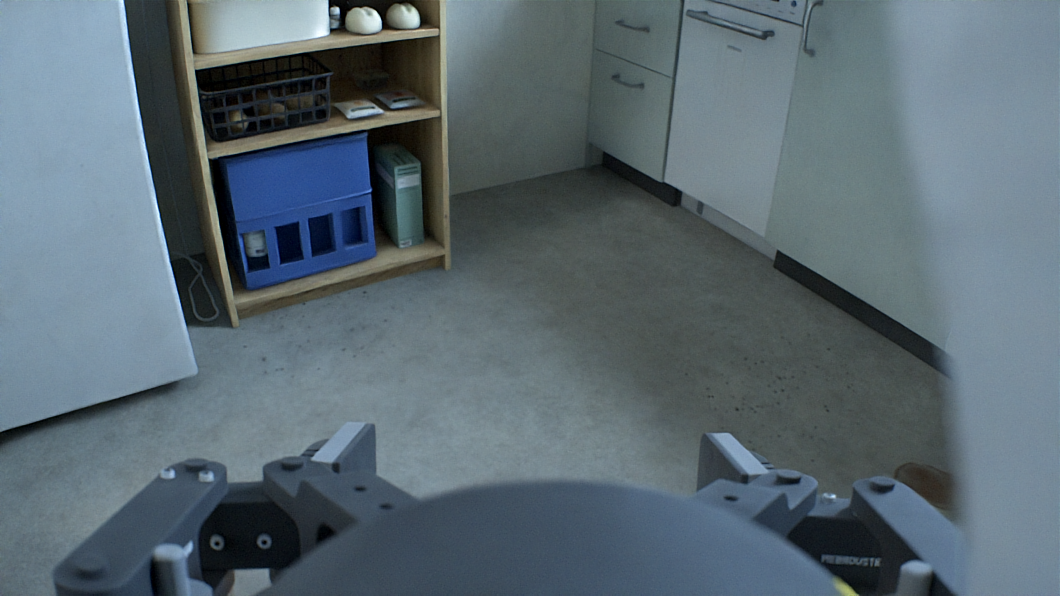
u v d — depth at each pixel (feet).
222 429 4.576
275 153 5.245
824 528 0.434
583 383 5.215
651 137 7.518
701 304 6.192
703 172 7.024
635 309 6.083
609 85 7.893
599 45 7.856
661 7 6.863
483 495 0.195
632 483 4.389
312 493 0.373
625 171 8.417
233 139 5.065
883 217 5.353
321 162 5.503
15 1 3.127
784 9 5.645
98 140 3.768
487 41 7.257
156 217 4.185
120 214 4.036
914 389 5.253
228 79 5.504
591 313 6.003
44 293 3.938
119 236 4.090
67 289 4.022
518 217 7.473
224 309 5.789
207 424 4.603
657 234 7.285
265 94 5.451
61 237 3.869
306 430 4.637
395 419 4.788
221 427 4.591
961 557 0.323
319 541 0.374
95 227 3.975
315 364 5.243
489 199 7.820
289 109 5.507
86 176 3.814
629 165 8.323
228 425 4.614
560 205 7.765
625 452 4.623
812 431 4.835
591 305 6.107
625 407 5.006
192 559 0.356
